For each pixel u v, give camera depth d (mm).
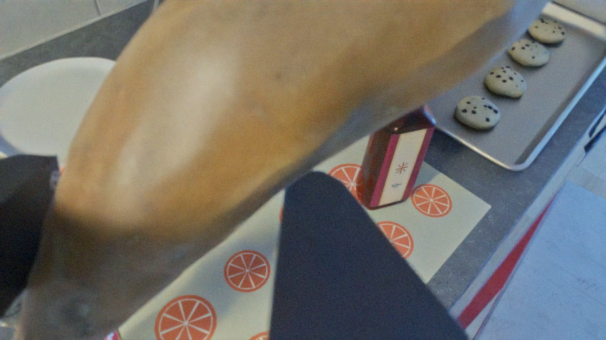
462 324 916
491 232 487
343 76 90
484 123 572
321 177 125
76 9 646
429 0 88
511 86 620
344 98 94
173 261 111
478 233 485
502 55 688
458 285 445
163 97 94
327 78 89
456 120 591
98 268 106
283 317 79
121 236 102
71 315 111
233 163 97
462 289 443
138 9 701
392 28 88
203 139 94
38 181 119
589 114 619
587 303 495
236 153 95
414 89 105
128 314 119
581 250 538
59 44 635
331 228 104
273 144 95
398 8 87
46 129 524
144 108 96
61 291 109
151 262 108
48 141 513
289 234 101
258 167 98
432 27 91
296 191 117
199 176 97
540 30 711
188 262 115
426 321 81
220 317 407
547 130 573
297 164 101
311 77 88
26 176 116
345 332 77
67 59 589
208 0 89
